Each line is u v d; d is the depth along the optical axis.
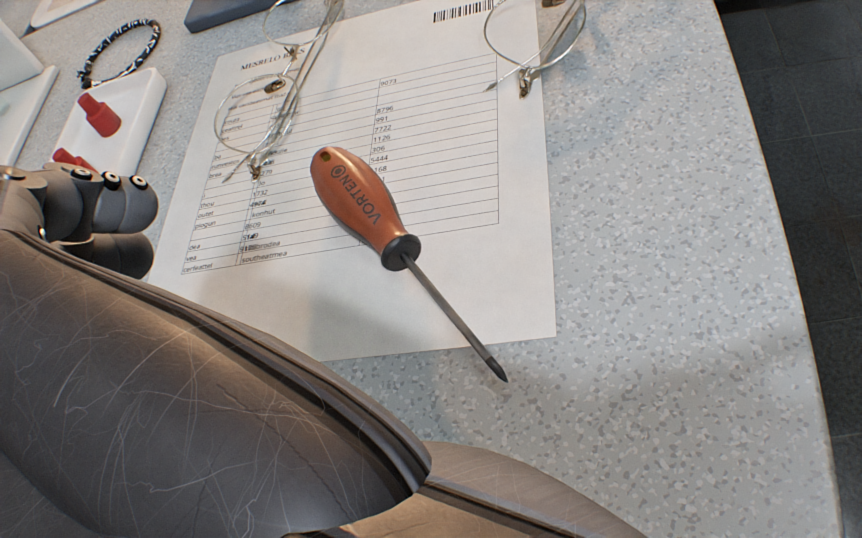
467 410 0.253
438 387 0.261
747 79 1.410
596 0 0.345
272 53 0.413
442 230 0.299
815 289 1.132
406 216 0.310
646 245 0.264
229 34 0.443
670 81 0.302
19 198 0.082
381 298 0.291
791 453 0.207
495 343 0.263
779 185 1.258
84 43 0.519
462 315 0.274
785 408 0.215
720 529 0.203
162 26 0.484
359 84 0.369
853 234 1.157
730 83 0.291
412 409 0.260
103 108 0.409
